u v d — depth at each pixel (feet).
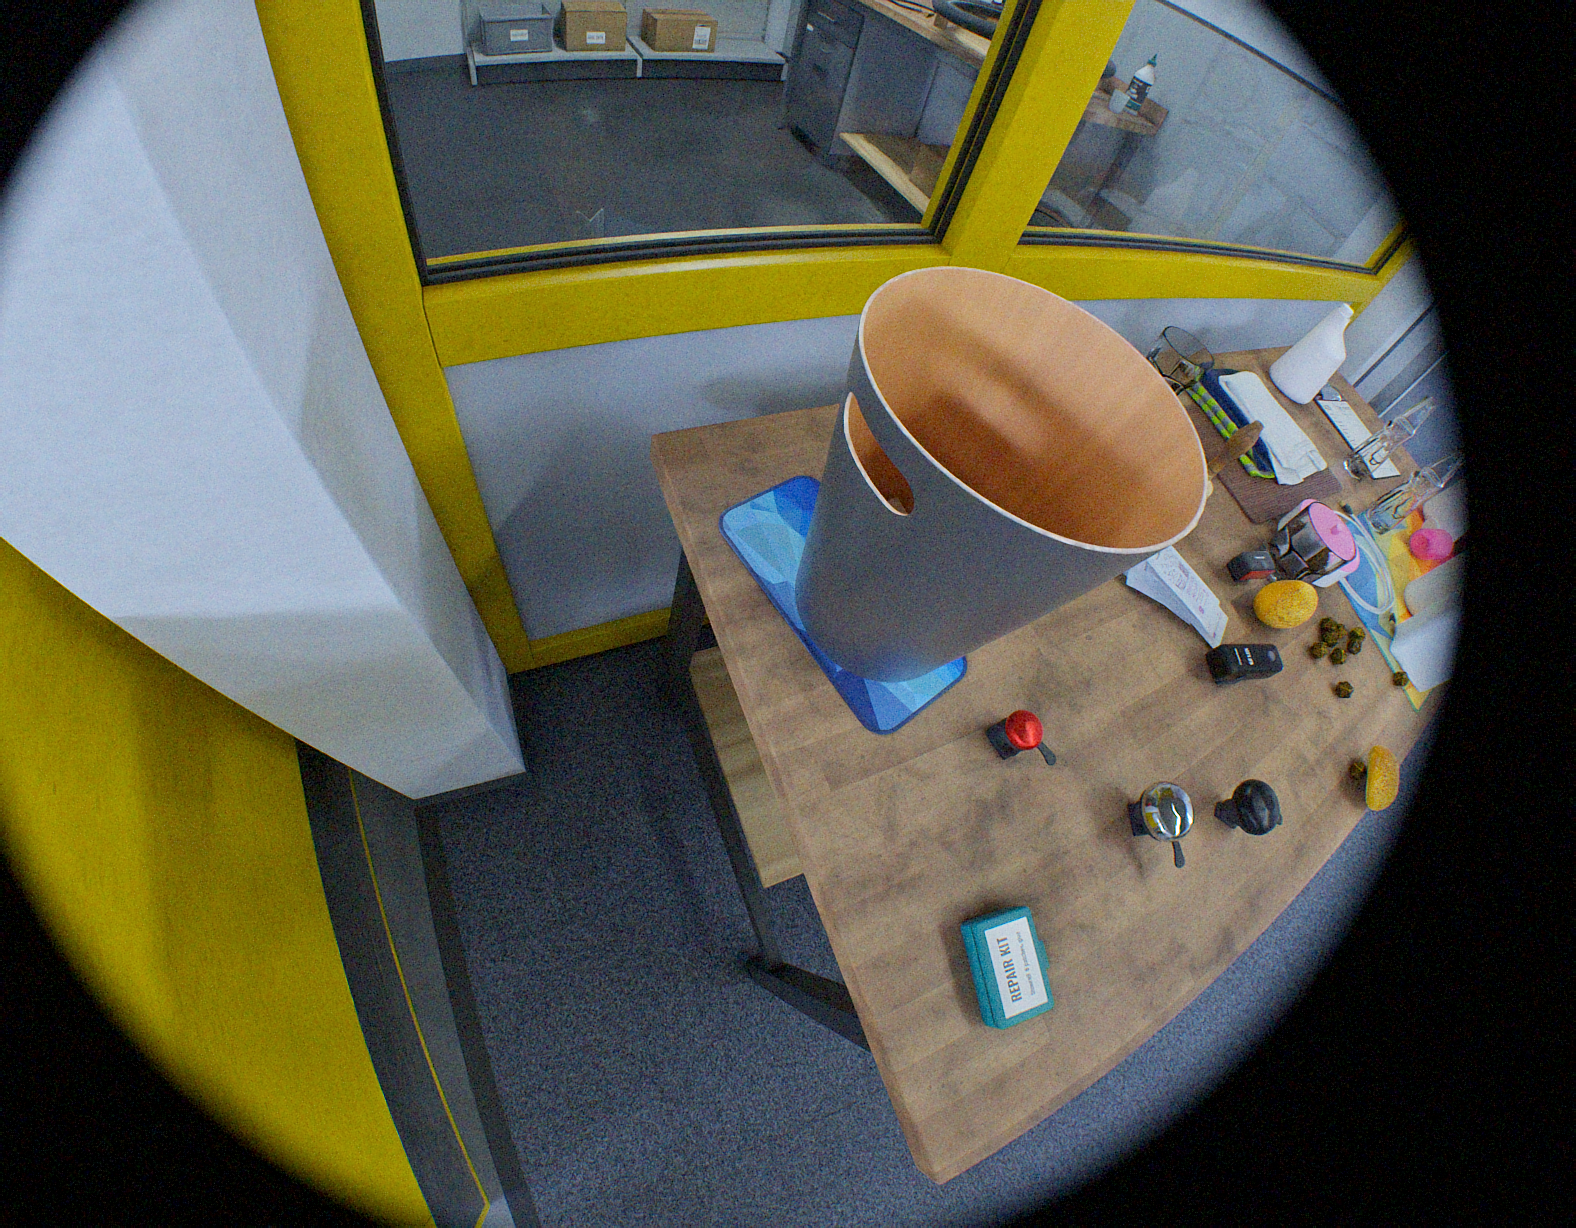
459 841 3.509
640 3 10.703
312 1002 1.972
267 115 0.966
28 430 0.739
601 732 4.024
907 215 8.787
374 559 1.373
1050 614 1.870
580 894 3.436
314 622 1.493
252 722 2.523
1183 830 1.328
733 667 1.705
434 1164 2.101
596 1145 2.630
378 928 2.973
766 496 1.988
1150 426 1.172
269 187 0.970
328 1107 1.662
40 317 0.623
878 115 8.749
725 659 1.770
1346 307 2.482
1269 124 4.358
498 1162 2.497
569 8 9.695
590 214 7.637
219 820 1.938
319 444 1.112
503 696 3.436
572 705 4.102
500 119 9.214
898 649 1.407
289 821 2.513
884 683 1.667
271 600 1.351
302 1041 1.758
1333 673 1.867
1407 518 2.533
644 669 4.314
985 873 1.400
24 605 1.265
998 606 1.082
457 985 3.035
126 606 1.166
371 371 1.706
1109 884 1.395
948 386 1.505
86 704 1.423
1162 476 1.116
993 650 1.772
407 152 8.297
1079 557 0.872
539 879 3.453
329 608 1.464
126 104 0.492
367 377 1.640
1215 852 1.454
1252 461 2.467
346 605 1.480
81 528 0.941
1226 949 1.287
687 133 9.525
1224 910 1.353
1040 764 1.580
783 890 3.581
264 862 2.136
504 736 3.013
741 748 3.382
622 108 9.913
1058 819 1.493
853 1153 2.699
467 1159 2.440
